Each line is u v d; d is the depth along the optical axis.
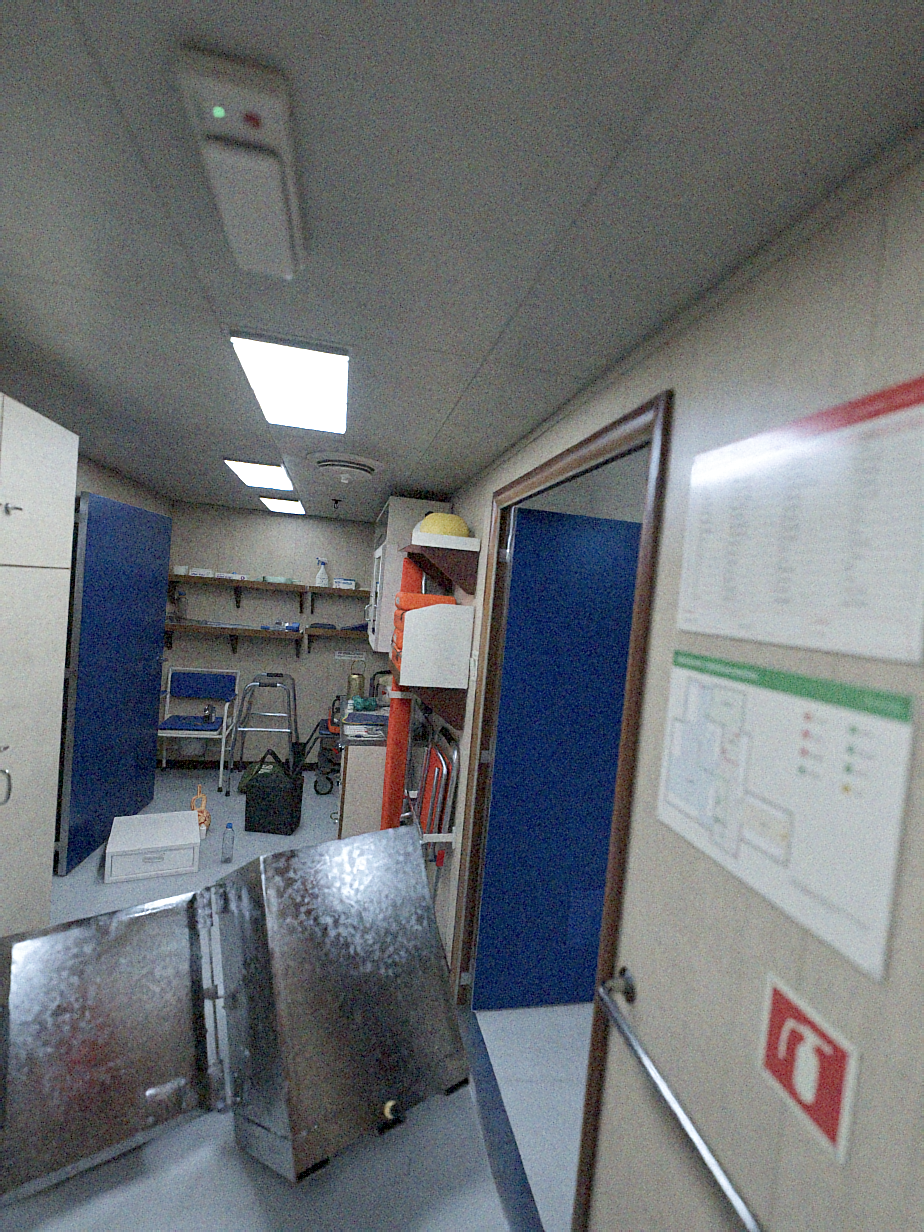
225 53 0.594
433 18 0.539
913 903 0.551
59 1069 1.470
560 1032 2.163
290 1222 1.438
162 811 3.817
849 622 0.641
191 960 1.741
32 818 1.707
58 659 1.793
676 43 0.542
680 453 1.005
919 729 0.559
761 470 0.797
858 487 0.643
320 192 0.796
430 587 3.096
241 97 0.606
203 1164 1.561
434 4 0.526
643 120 0.632
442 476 2.686
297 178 0.772
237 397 1.757
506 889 2.223
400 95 0.627
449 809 2.454
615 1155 1.029
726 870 0.809
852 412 0.658
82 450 2.815
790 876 0.693
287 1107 1.340
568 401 1.536
